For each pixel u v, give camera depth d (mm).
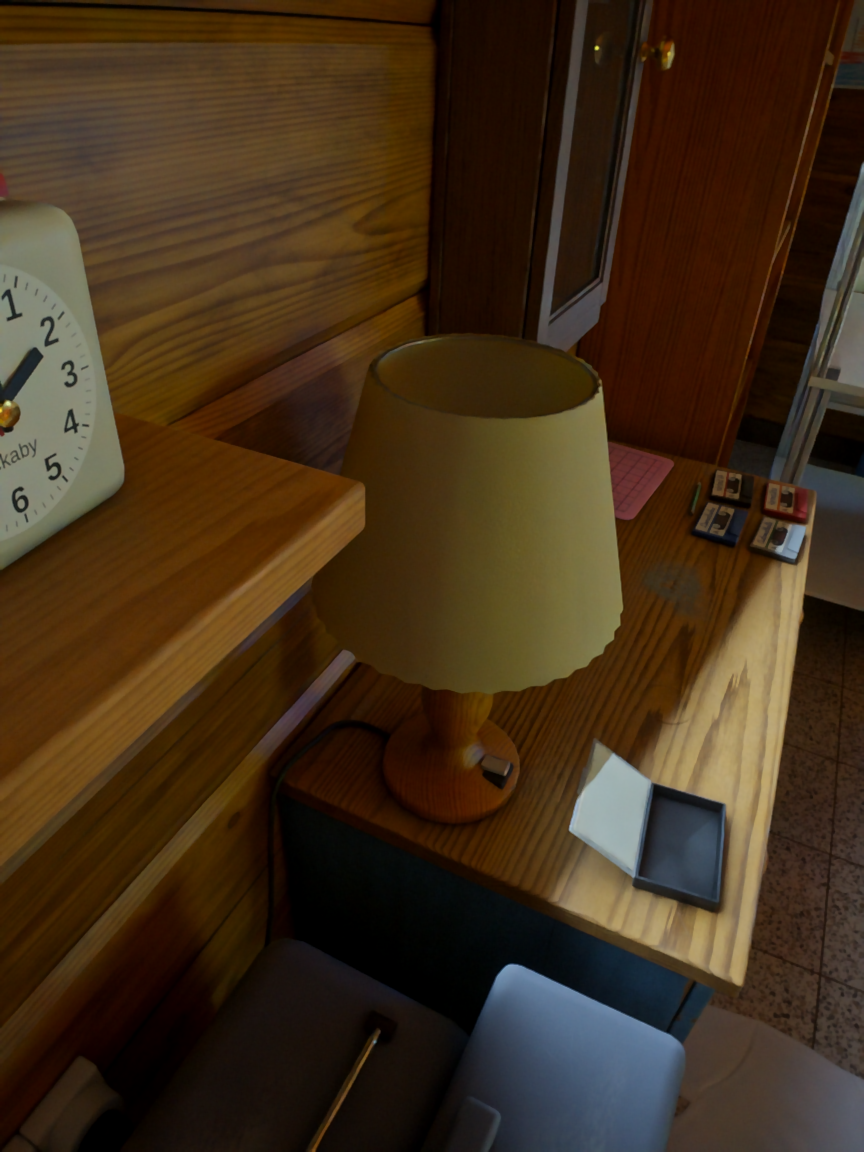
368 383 501
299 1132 478
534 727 797
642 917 625
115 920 585
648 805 702
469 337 568
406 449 468
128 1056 653
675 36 1046
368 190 605
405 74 601
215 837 687
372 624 518
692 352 1268
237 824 718
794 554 1071
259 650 664
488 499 464
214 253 469
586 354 1353
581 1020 517
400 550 489
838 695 2056
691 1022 659
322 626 762
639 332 1291
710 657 899
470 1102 444
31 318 216
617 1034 509
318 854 797
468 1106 442
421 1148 459
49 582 234
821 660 2173
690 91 1074
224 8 425
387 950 844
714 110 1073
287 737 762
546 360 568
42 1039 535
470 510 466
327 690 817
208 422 523
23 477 229
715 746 784
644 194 1175
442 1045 529
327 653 791
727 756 773
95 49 351
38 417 228
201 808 666
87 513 268
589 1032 510
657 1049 502
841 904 1539
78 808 505
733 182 1111
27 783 177
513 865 662
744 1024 1334
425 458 463
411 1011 550
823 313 2159
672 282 1225
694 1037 1314
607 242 871
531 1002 526
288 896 899
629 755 770
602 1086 482
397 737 751
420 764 714
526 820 701
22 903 479
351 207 590
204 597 232
